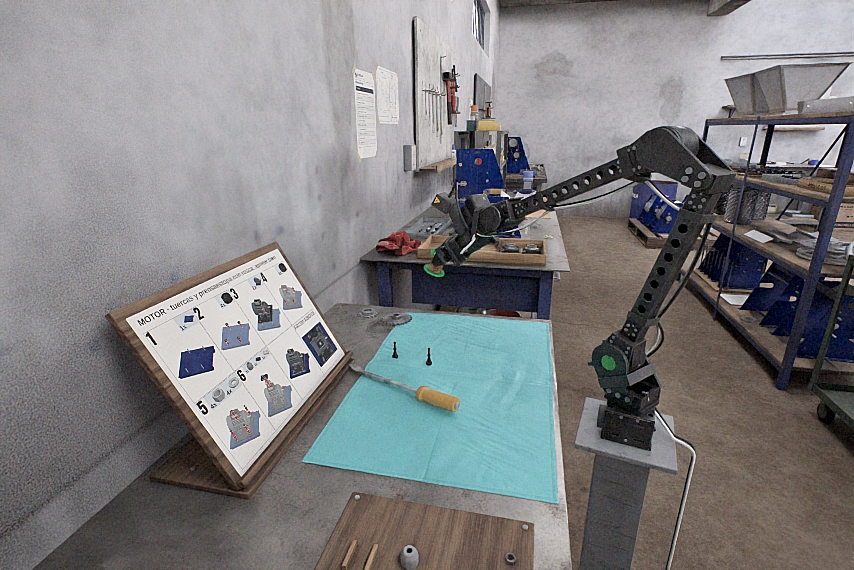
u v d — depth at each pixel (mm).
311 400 906
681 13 6046
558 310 3468
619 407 866
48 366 597
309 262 1297
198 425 686
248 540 634
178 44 775
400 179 2139
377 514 665
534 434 850
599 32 6321
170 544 628
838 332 2388
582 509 1653
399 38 1977
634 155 746
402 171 2163
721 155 6476
